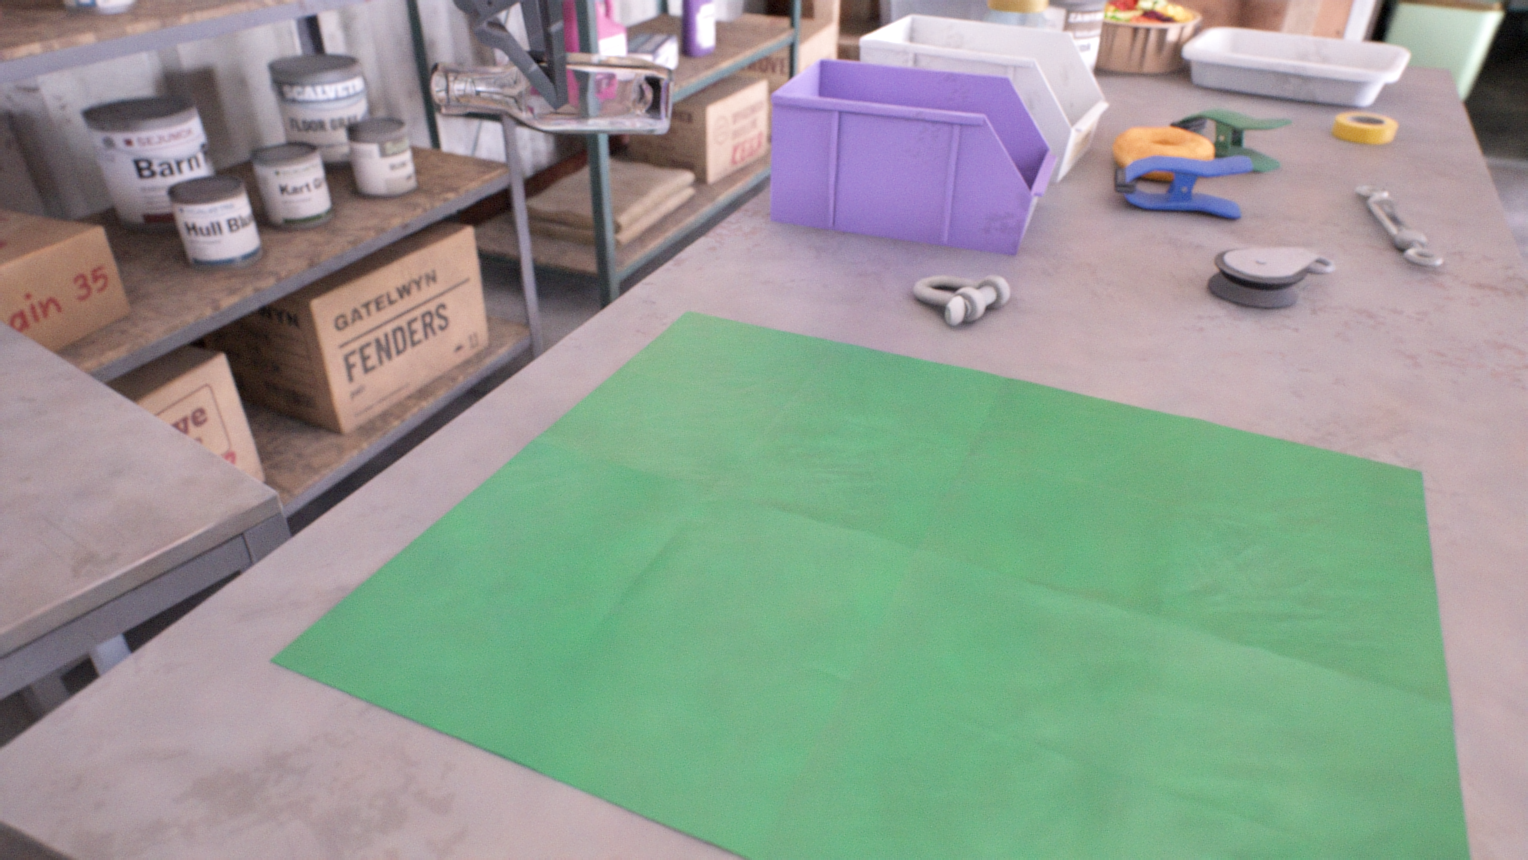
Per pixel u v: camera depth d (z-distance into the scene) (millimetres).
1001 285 818
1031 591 544
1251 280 829
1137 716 473
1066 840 419
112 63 2099
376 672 492
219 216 1642
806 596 539
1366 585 554
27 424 729
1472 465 653
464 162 2165
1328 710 480
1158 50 1466
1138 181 1097
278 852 412
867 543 574
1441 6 3793
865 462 645
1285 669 500
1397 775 450
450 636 512
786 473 634
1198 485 627
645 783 440
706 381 728
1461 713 482
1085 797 436
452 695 480
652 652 504
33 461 692
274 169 1780
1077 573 558
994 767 449
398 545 572
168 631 515
